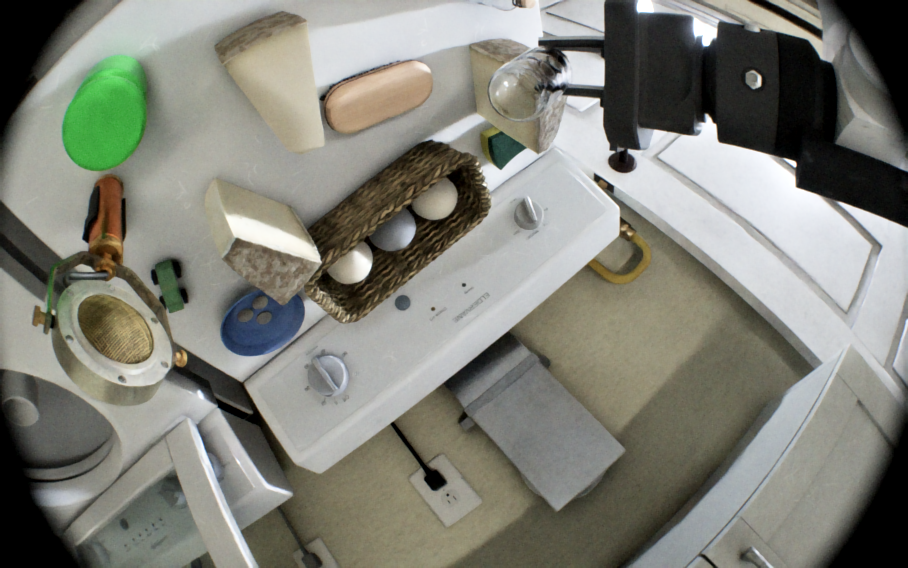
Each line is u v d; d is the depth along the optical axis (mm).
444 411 798
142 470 542
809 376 486
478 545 652
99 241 250
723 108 201
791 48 159
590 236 705
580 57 1094
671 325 780
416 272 608
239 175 430
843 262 613
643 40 228
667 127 242
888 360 487
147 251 401
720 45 186
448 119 568
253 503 588
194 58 310
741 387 677
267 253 374
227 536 460
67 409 672
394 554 668
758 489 353
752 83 175
